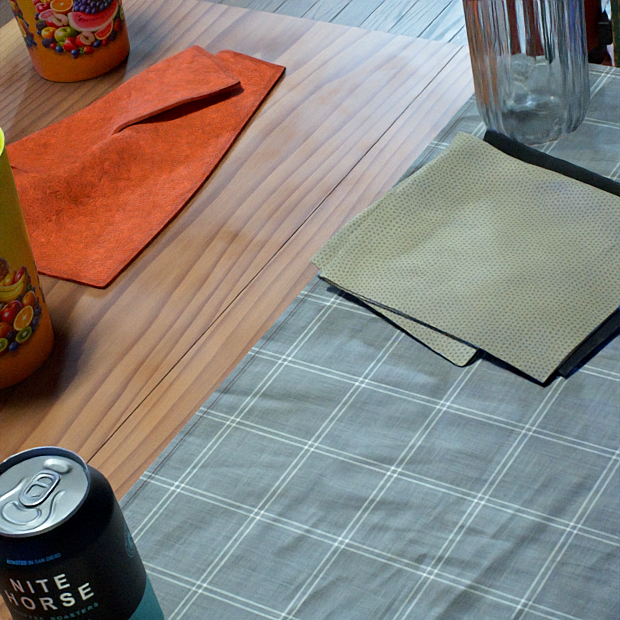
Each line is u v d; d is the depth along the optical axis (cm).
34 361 92.3
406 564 77.9
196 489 83.7
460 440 83.2
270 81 110.1
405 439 83.9
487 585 76.2
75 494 70.1
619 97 102.6
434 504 80.4
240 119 107.4
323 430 85.3
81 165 102.7
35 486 70.8
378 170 101.3
